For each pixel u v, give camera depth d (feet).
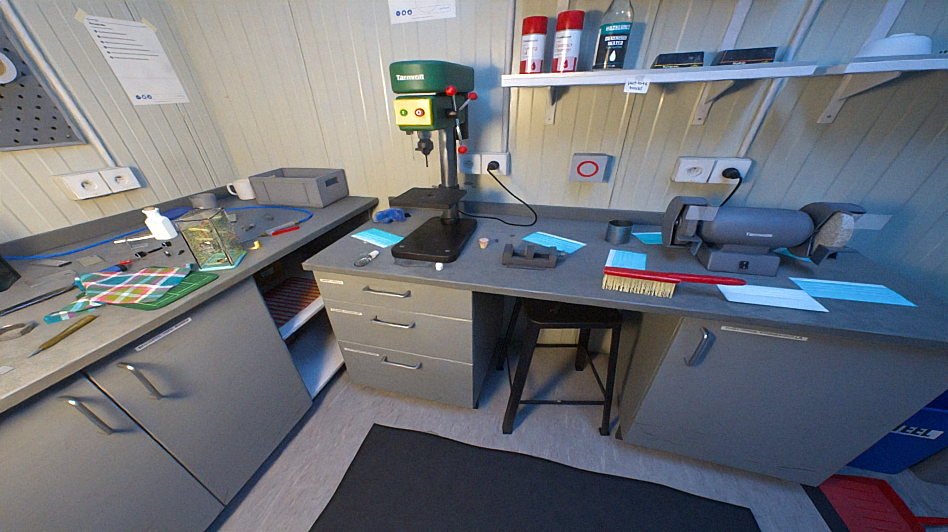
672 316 2.952
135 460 2.495
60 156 3.514
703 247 3.187
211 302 2.847
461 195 3.348
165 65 4.249
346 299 3.673
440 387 4.159
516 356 5.531
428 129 2.813
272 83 4.404
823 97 3.086
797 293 2.664
